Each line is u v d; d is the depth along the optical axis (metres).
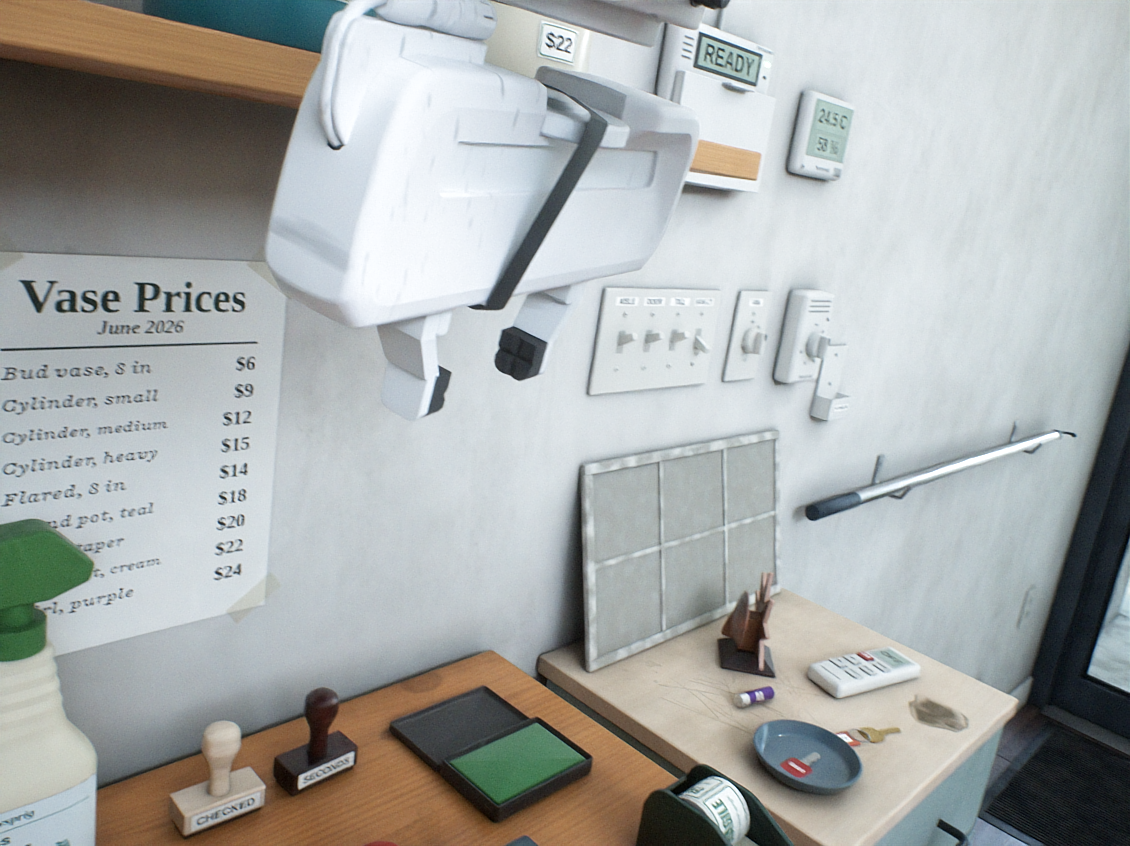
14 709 0.535
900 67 1.262
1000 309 1.801
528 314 0.386
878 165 1.294
